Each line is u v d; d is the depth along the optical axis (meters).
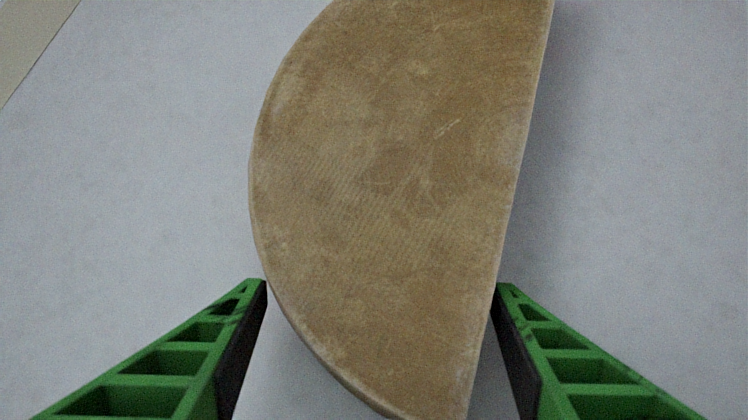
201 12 0.191
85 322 0.159
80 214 0.170
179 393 0.096
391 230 0.131
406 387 0.119
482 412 0.144
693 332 0.147
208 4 0.192
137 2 0.194
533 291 0.153
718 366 0.144
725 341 0.146
